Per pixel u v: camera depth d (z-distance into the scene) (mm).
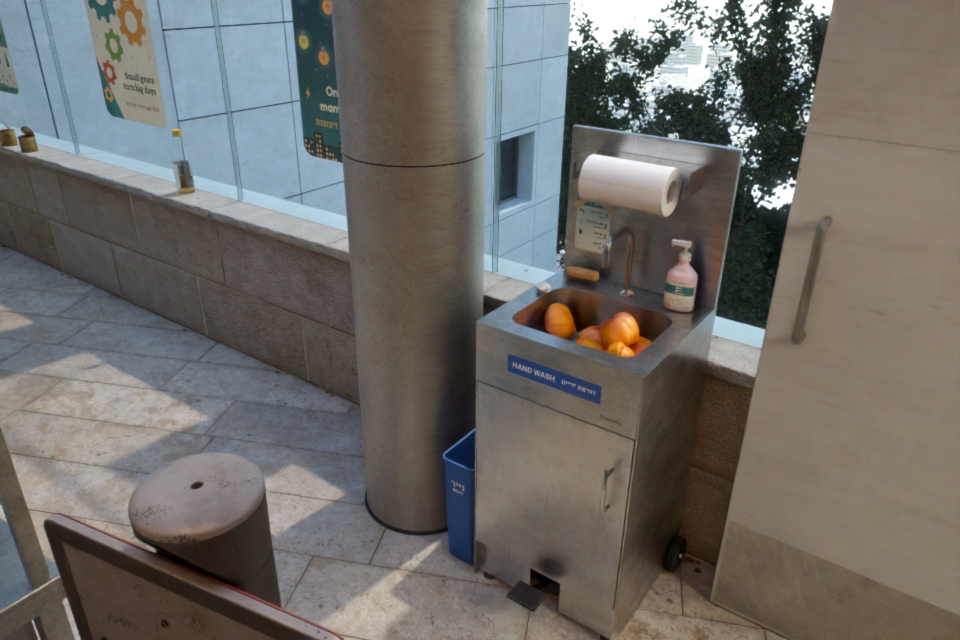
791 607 1988
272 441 2842
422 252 1964
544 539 1974
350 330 2938
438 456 2272
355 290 2121
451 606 2128
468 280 2078
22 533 1029
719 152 1770
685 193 1734
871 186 1509
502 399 1878
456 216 1961
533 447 1875
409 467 2279
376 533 2394
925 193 1457
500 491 2009
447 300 2052
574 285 2048
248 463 486
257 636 449
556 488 1879
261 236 3062
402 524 2389
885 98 1439
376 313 2075
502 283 2495
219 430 2903
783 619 2017
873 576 1816
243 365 3369
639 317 1930
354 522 2439
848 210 1551
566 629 2061
